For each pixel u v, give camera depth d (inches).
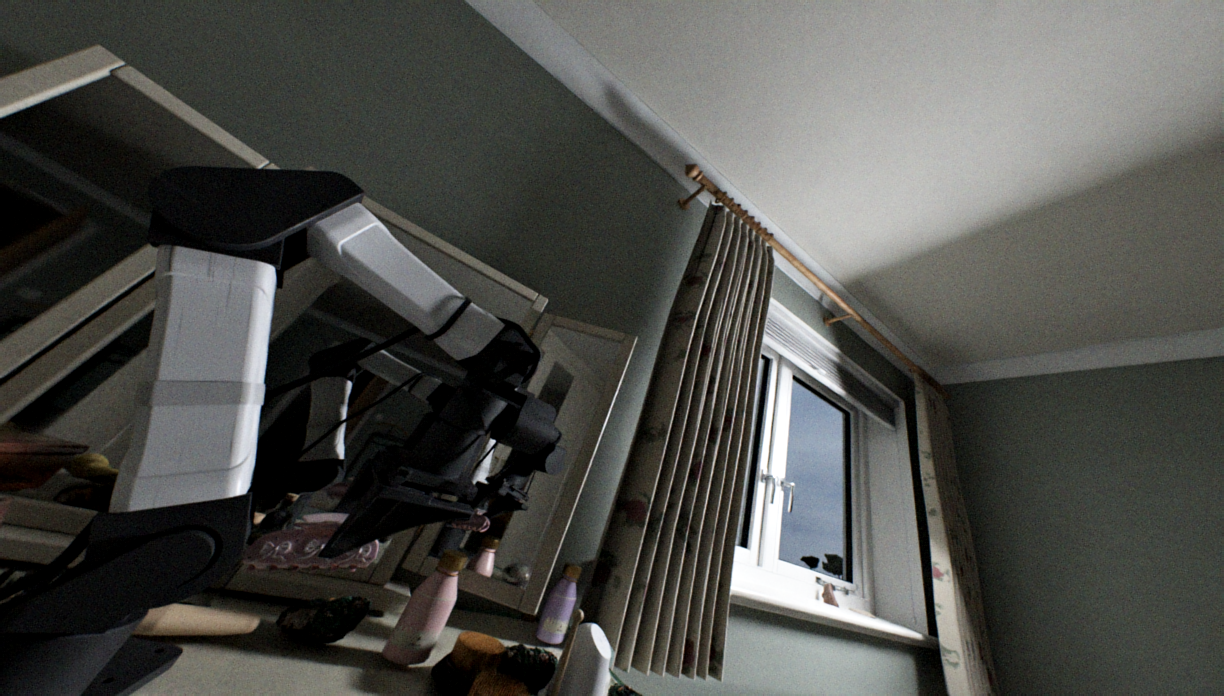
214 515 8.42
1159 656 40.54
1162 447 47.87
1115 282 46.05
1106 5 27.02
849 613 43.60
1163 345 51.43
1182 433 47.23
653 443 27.49
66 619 6.75
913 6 29.82
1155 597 42.61
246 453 9.24
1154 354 52.22
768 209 50.91
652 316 38.01
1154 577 43.34
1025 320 55.54
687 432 29.25
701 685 29.05
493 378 13.91
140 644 10.04
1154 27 27.30
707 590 26.18
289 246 12.21
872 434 70.12
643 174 44.20
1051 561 50.00
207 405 8.85
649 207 43.00
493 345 14.12
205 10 23.44
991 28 29.69
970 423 65.49
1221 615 39.09
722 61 36.92
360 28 29.08
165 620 11.02
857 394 62.85
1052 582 48.98
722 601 26.45
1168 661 40.00
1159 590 42.65
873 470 66.53
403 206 26.88
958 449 64.83
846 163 42.39
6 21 18.41
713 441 30.14
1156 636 41.29
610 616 21.95
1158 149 33.45
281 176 9.88
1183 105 30.50
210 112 22.03
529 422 14.96
